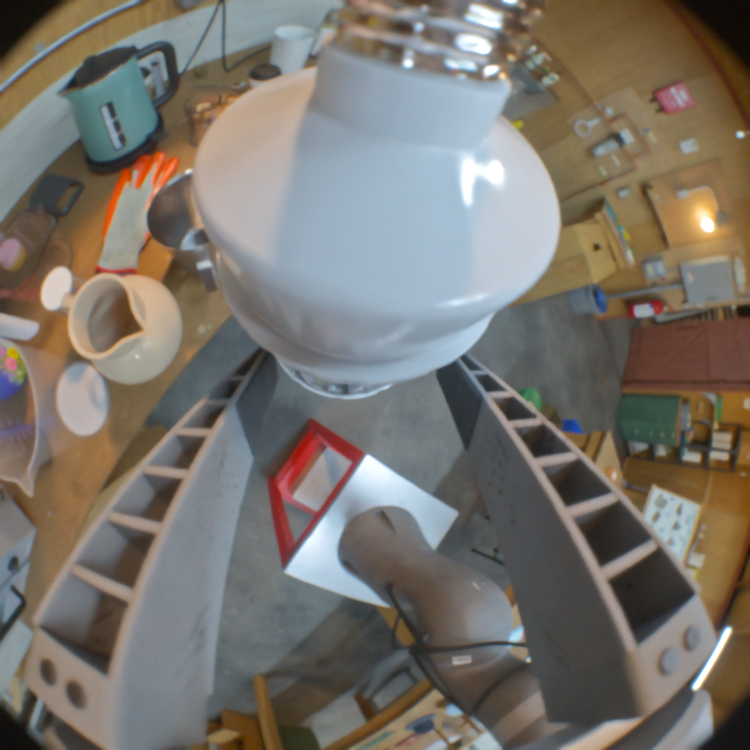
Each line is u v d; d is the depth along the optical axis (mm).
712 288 1072
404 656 1604
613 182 1313
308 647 1315
